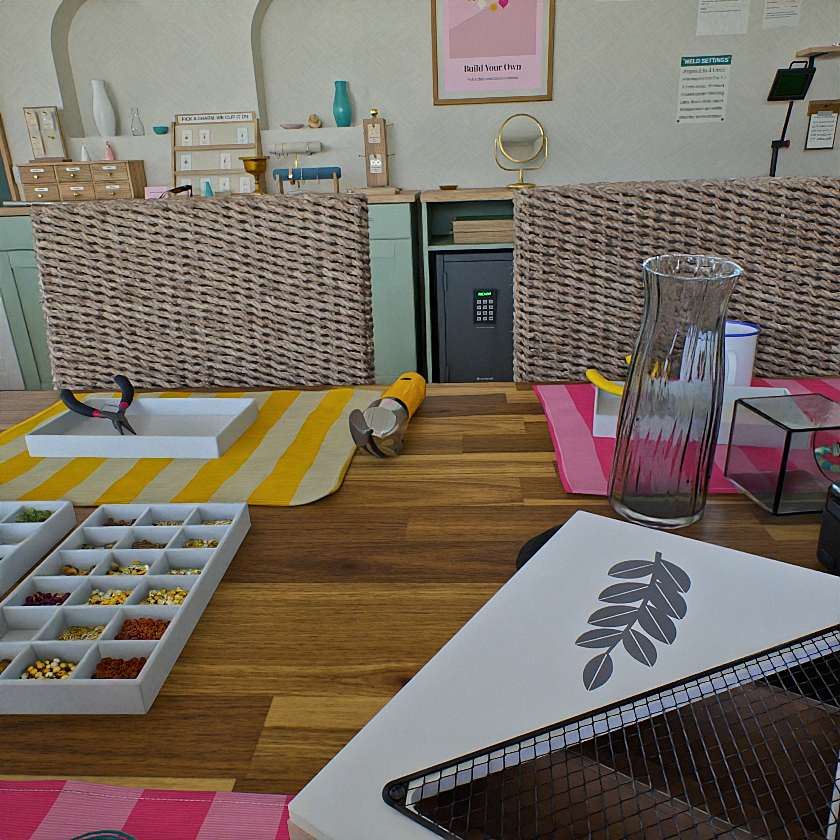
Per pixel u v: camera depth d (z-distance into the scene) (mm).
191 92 3019
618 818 247
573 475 631
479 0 2825
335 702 378
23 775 339
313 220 905
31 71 3021
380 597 469
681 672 276
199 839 301
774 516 554
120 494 629
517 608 321
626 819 245
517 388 889
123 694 369
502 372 2950
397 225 2747
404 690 273
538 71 2909
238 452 716
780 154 2992
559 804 263
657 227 900
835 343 909
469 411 813
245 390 921
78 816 313
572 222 892
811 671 348
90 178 3018
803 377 890
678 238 902
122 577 466
